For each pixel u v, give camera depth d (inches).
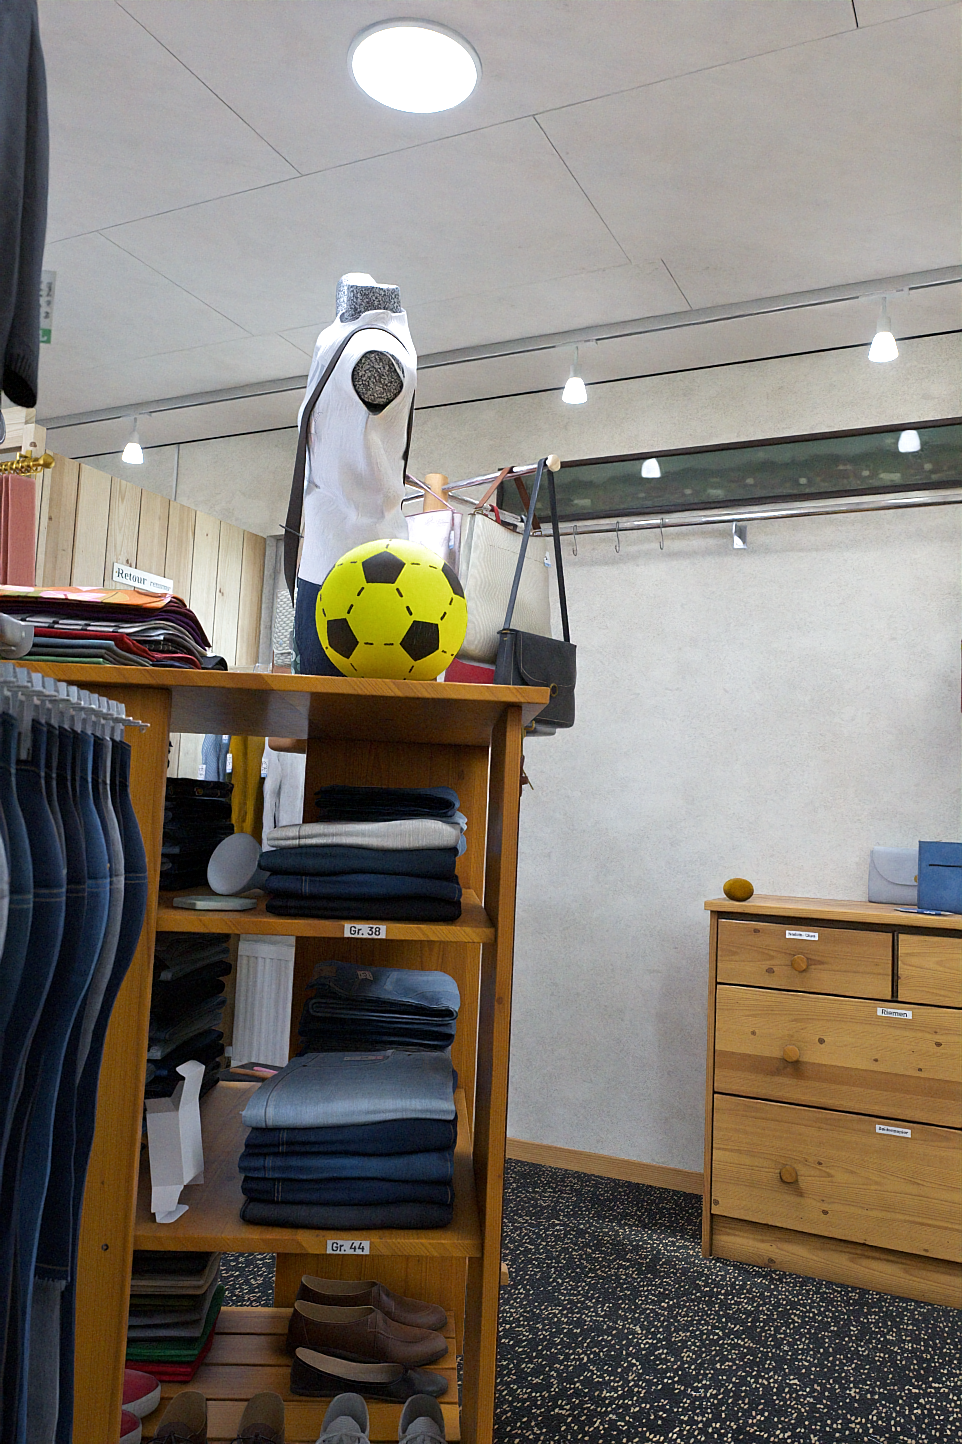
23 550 116.38
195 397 146.89
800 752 122.45
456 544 95.48
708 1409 76.91
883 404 122.35
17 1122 32.94
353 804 70.63
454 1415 64.98
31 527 117.36
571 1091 130.07
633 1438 72.86
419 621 52.91
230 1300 90.69
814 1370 83.17
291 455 158.09
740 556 127.71
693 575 129.96
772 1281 99.32
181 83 84.08
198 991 71.46
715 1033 106.40
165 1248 50.40
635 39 77.26
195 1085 53.92
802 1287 98.29
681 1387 79.78
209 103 86.32
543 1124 131.18
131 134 90.75
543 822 135.14
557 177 94.19
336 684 51.21
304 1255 78.59
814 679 122.60
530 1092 132.31
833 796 120.42
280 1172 52.35
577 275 110.91
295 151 92.09
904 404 121.36
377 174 94.89
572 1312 91.24
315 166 94.11
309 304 119.75
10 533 115.29
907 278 107.64
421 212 100.56
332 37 78.37
